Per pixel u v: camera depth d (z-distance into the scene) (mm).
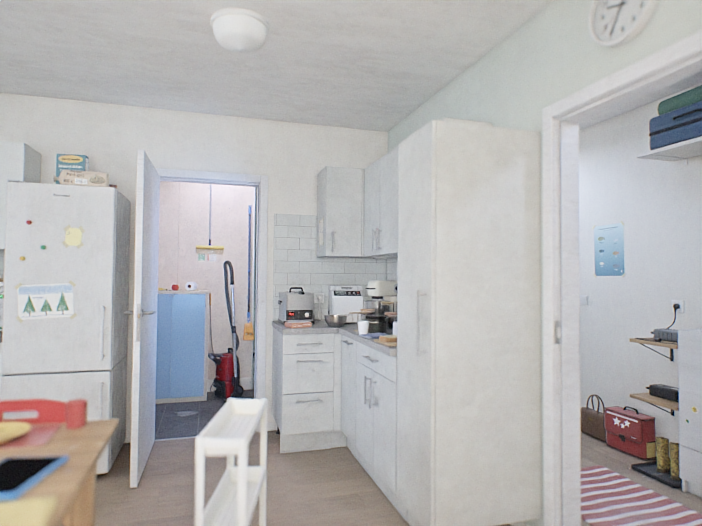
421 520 2154
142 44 2671
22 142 3437
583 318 4088
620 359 3715
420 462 2174
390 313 3012
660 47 1679
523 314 2226
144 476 2994
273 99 3491
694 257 3162
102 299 2958
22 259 2820
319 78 3112
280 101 3530
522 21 2397
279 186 3968
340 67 2944
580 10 2048
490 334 2172
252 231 5353
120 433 3340
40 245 2868
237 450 1652
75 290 2916
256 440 3663
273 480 2952
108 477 2975
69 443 1497
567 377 2163
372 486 2880
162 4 2273
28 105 3454
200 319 4812
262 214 3908
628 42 1806
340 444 3533
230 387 4843
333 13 2339
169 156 3724
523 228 2238
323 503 2660
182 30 2514
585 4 2021
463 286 2139
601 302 3904
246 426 1970
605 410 3608
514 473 2190
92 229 2952
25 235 2847
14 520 1007
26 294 2839
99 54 2797
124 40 2627
